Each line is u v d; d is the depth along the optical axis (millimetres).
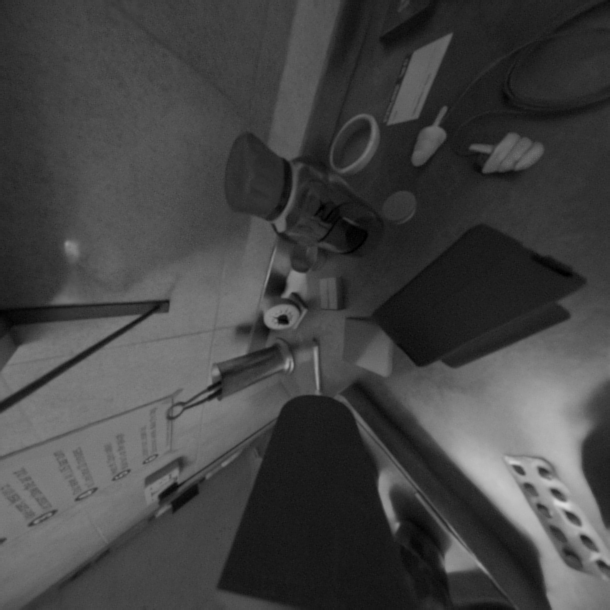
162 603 465
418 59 200
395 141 224
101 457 329
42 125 134
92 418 281
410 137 211
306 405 205
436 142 177
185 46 161
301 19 205
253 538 85
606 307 119
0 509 252
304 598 67
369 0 228
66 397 241
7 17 108
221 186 241
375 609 64
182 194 217
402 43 213
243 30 179
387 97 229
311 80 246
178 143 191
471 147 155
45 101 130
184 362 352
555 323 108
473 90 167
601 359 121
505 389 157
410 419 219
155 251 228
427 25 193
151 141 177
